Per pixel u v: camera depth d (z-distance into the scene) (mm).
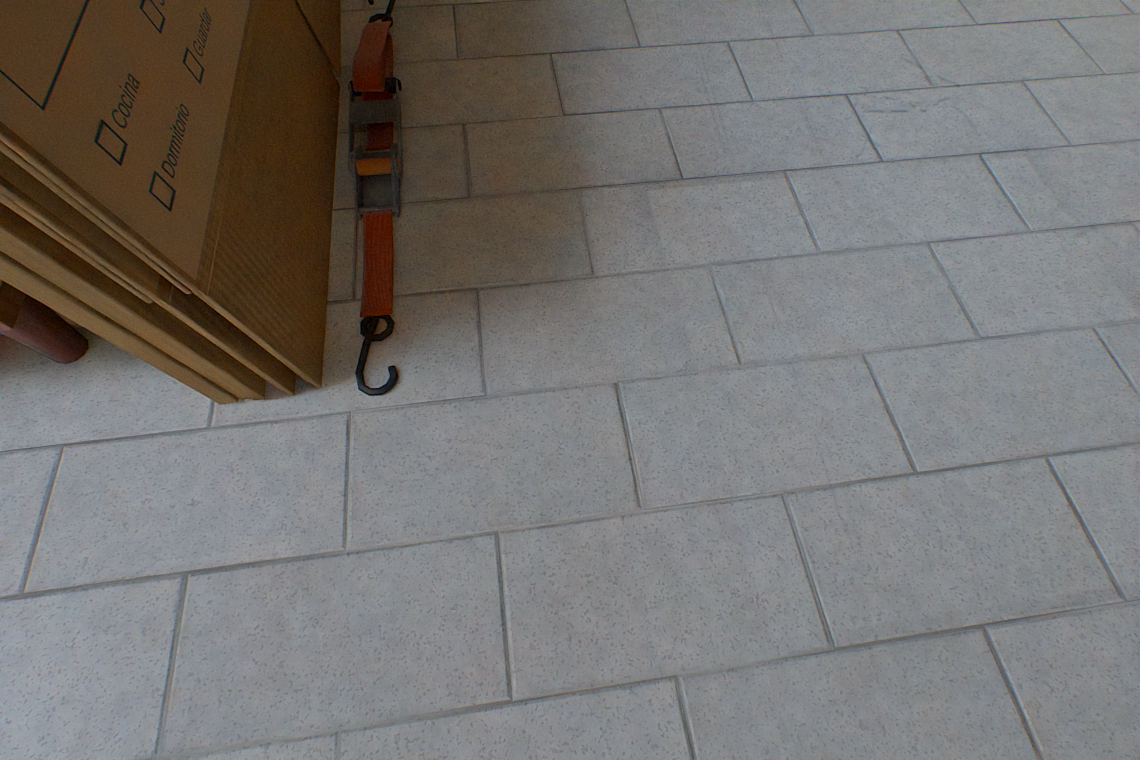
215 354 366
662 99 579
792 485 395
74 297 292
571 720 328
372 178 519
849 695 337
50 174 230
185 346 340
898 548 377
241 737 321
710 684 338
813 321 459
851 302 468
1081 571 373
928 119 574
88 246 262
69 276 275
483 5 648
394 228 494
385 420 411
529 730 325
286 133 438
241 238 353
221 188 342
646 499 389
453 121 558
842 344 449
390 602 355
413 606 354
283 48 461
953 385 434
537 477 394
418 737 323
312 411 413
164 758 316
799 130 562
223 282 327
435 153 537
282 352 375
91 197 246
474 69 595
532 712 329
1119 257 496
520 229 496
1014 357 447
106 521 374
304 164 460
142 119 285
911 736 328
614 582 363
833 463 403
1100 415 425
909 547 377
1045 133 568
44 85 233
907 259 490
